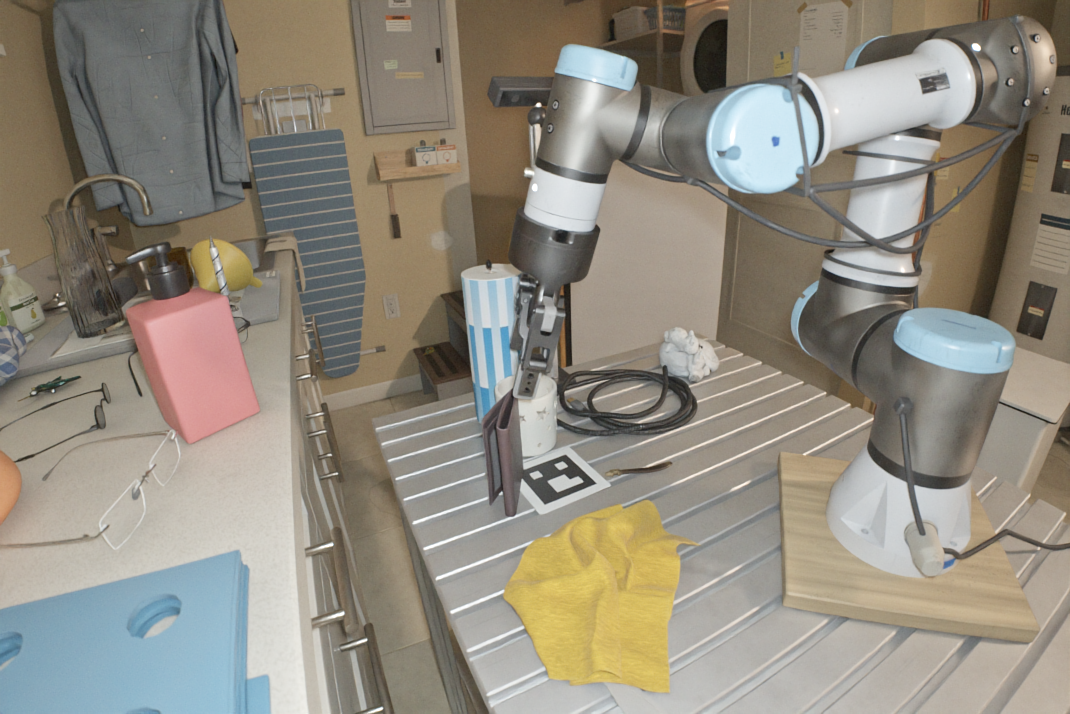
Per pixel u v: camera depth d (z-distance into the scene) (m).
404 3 1.825
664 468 0.563
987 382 0.319
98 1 1.077
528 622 0.384
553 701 0.333
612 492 0.539
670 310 1.669
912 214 0.401
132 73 1.189
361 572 1.437
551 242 0.410
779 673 0.336
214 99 1.323
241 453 0.427
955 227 1.793
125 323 0.762
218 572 0.270
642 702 0.321
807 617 0.377
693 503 0.515
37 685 0.193
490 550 0.471
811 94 0.277
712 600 0.403
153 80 1.232
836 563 0.403
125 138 1.228
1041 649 0.320
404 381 2.446
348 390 2.346
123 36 1.153
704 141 0.292
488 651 0.385
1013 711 0.274
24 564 0.295
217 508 0.359
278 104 1.804
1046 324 1.655
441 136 2.114
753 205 2.233
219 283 0.750
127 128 1.225
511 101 0.592
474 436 0.657
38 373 0.624
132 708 0.189
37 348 0.688
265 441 0.444
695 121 0.307
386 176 1.975
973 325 0.345
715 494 0.525
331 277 2.060
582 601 0.397
